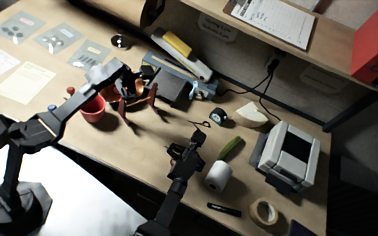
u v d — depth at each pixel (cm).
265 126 134.1
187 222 166.0
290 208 112.7
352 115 127.0
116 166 104.1
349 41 96.9
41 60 123.2
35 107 109.9
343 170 148.3
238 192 110.7
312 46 90.3
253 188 113.4
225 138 124.1
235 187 111.6
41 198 101.2
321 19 101.1
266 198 112.4
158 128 118.2
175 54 120.5
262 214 108.1
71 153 172.2
